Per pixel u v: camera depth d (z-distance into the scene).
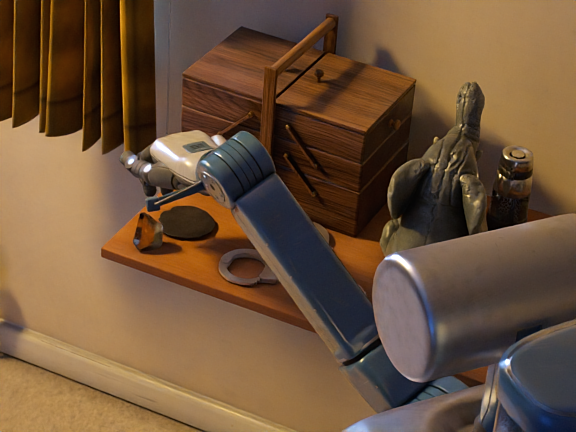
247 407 3.042
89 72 2.545
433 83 2.480
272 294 2.259
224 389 3.046
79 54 2.589
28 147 2.959
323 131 2.317
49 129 2.645
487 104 2.454
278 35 2.569
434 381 2.025
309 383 2.934
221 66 2.415
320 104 2.337
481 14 2.379
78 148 2.901
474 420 1.472
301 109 2.321
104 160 2.887
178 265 2.303
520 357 1.144
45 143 2.933
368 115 2.319
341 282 2.023
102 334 3.127
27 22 2.566
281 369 2.949
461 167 2.202
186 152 2.149
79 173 2.932
